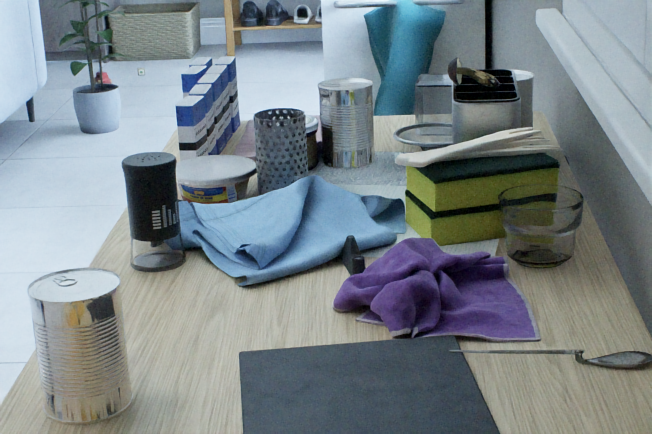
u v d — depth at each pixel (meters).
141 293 1.295
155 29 6.339
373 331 1.178
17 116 5.351
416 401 1.021
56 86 5.895
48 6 6.286
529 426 0.989
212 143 1.729
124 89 5.767
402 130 1.757
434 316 1.170
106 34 4.869
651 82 1.225
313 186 1.484
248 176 1.565
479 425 0.978
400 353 1.110
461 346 1.137
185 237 1.401
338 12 3.190
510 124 1.488
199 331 1.195
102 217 3.982
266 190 1.545
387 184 1.618
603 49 1.497
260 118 1.560
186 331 1.197
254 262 1.355
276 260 1.363
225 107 1.835
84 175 4.446
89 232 3.847
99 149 4.775
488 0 3.313
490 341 1.145
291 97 5.465
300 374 1.078
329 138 1.688
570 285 1.265
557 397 1.034
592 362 1.087
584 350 1.118
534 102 2.259
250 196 1.596
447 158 1.418
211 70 1.823
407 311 1.158
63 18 6.303
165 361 1.134
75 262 3.598
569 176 1.618
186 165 1.598
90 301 0.994
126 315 1.241
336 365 1.092
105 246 1.439
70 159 4.657
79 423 1.023
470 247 1.382
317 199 1.474
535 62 2.226
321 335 1.174
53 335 1.002
